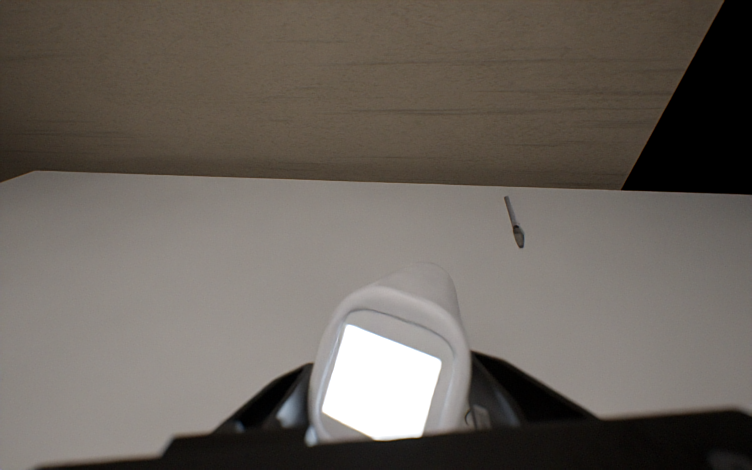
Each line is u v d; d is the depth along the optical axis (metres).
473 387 0.092
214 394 0.235
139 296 0.329
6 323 0.303
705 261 0.348
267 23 0.483
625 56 0.442
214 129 0.615
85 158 0.713
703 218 0.426
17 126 0.683
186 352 0.267
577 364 0.246
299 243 0.406
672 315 0.285
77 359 0.265
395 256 0.375
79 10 0.511
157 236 0.432
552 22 0.430
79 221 0.477
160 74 0.560
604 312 0.290
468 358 0.079
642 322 0.279
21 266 0.382
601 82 0.467
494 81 0.487
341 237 0.415
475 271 0.346
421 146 0.574
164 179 0.616
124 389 0.240
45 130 0.679
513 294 0.314
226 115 0.592
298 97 0.550
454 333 0.080
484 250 0.379
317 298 0.318
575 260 0.357
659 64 0.442
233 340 0.277
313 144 0.604
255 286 0.337
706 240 0.382
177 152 0.664
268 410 0.088
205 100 0.579
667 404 0.218
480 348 0.261
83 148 0.695
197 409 0.225
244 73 0.537
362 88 0.524
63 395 0.238
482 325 0.282
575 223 0.426
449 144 0.564
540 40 0.445
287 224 0.449
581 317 0.286
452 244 0.393
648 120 0.490
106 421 0.220
